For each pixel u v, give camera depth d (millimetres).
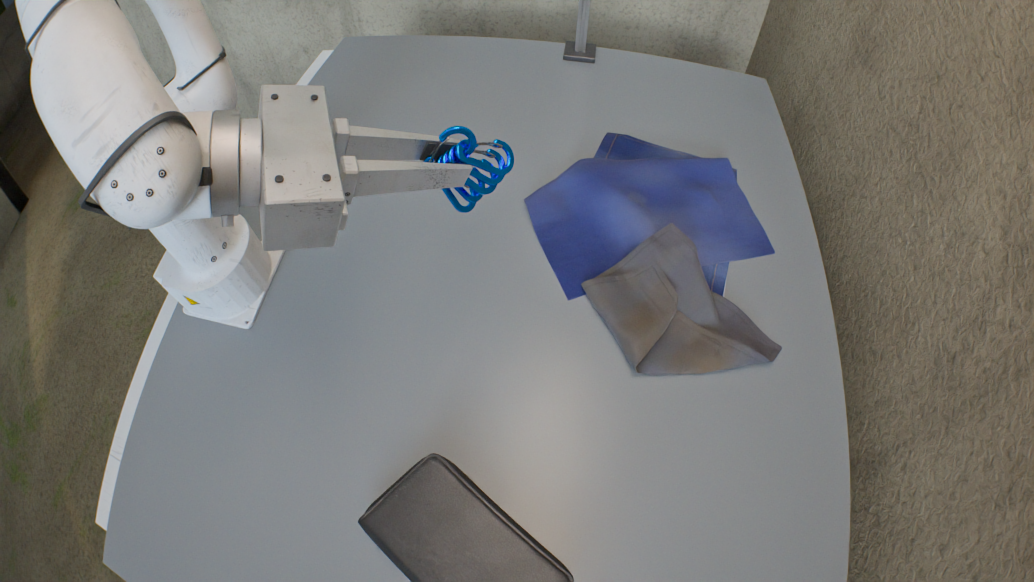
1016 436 219
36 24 136
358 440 462
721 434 466
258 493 424
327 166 293
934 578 262
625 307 529
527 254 586
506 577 372
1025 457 197
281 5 1152
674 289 529
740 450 456
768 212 629
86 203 179
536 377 503
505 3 1108
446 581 368
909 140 449
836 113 650
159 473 421
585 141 695
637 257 564
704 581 384
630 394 492
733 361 495
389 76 793
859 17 541
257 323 532
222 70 370
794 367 504
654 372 498
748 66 1109
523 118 722
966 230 340
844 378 566
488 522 399
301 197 270
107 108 168
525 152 681
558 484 443
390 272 571
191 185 224
